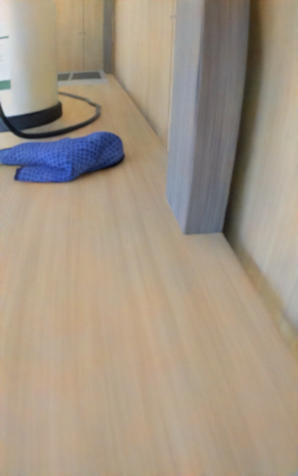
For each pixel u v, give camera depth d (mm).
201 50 210
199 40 208
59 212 332
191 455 136
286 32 184
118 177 407
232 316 220
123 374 180
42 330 204
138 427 151
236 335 205
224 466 129
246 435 144
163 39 526
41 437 141
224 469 127
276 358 187
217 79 224
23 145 417
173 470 129
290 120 207
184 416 157
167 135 572
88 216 326
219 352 194
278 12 184
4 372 174
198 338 204
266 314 220
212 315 221
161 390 171
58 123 631
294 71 189
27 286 239
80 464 130
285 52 193
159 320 216
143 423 153
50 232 301
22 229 304
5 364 179
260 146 257
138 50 791
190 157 264
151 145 516
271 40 206
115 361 187
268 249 259
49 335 201
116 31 1314
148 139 543
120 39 1179
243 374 179
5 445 133
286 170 222
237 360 188
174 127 304
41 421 149
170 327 211
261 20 211
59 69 1509
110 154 424
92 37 1439
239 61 217
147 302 230
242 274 258
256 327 210
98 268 260
